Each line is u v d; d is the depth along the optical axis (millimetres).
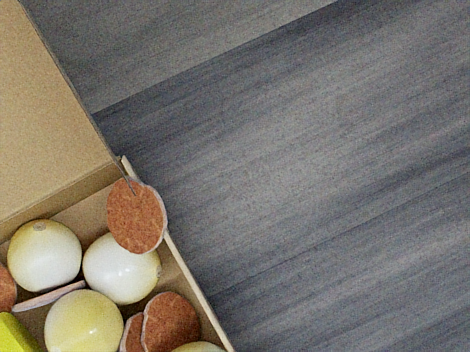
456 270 992
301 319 986
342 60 1024
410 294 989
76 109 857
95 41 1028
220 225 1000
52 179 895
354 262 994
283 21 1030
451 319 985
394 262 994
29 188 891
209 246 997
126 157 1010
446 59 1024
